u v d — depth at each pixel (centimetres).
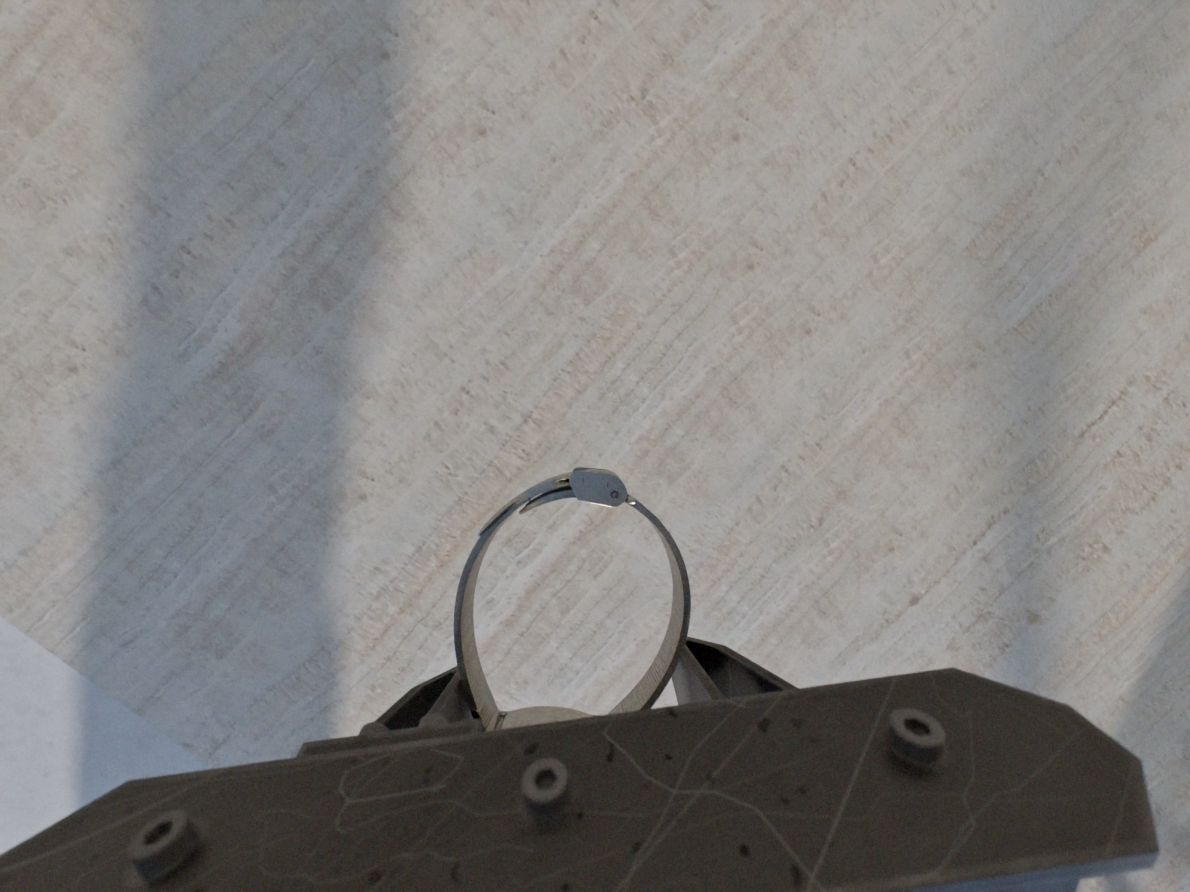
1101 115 23.9
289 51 19.2
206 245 19.8
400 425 21.9
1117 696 29.5
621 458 23.4
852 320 23.8
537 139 20.8
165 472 20.9
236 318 20.4
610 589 24.3
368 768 5.2
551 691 24.7
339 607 22.7
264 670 22.7
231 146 19.4
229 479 21.3
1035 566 27.4
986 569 27.0
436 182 20.6
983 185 23.7
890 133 22.7
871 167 22.8
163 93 18.9
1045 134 23.7
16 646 21.3
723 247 22.5
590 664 24.8
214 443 21.0
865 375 24.4
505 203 21.0
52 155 18.7
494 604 23.7
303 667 22.9
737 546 24.8
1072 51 23.3
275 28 19.0
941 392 25.0
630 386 22.9
